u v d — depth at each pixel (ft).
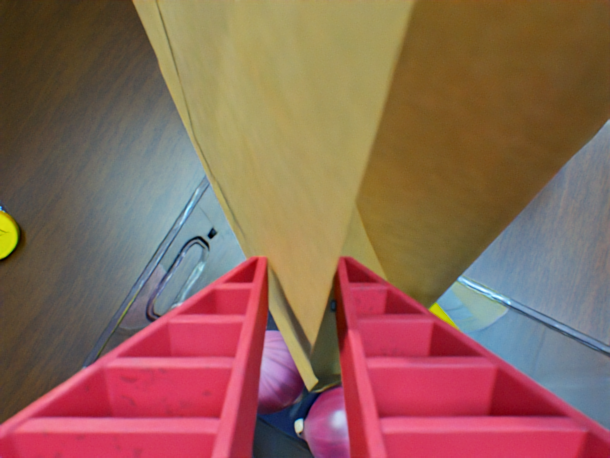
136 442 0.217
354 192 0.169
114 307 1.554
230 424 0.217
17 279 1.617
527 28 0.225
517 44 0.235
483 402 0.271
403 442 0.217
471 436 0.216
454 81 0.278
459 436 0.216
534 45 0.230
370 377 0.264
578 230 1.500
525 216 1.530
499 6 0.224
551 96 0.248
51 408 0.233
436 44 0.264
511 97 0.264
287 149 0.217
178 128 1.756
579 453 0.220
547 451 0.220
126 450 0.219
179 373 0.263
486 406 0.272
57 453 0.220
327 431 1.162
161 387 0.267
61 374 1.497
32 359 1.521
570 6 0.205
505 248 1.502
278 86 0.191
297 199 0.239
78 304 1.568
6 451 0.213
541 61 0.235
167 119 1.773
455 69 0.270
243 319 0.311
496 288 1.464
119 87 1.841
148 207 1.661
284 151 0.223
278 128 0.216
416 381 0.265
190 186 1.673
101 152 1.752
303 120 0.181
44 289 1.596
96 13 1.976
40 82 1.884
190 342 0.315
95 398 0.259
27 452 0.219
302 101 0.173
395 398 0.270
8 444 0.214
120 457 0.220
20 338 1.548
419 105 0.311
